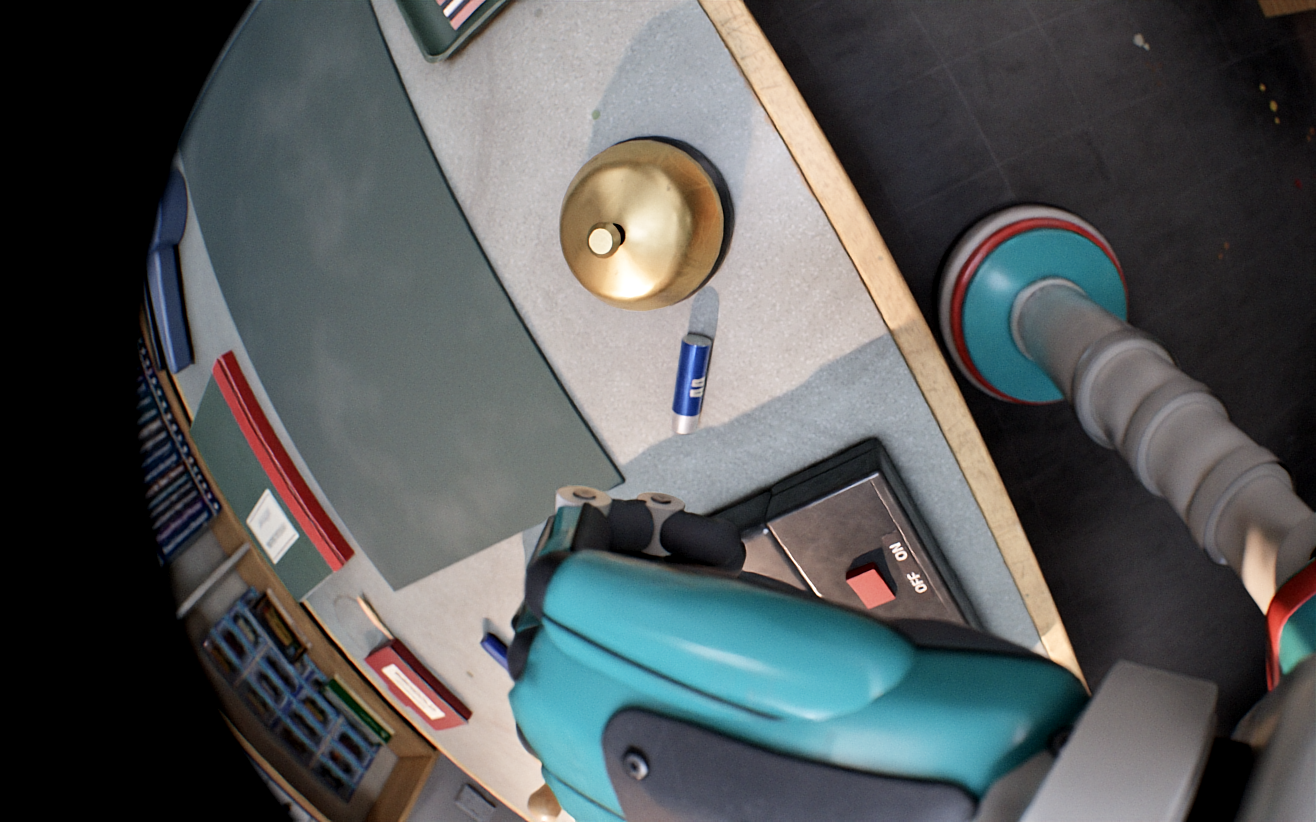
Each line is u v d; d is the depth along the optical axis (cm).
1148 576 146.2
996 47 103.1
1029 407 129.7
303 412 33.5
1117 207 112.9
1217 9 93.4
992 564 34.9
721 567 10.2
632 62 25.8
